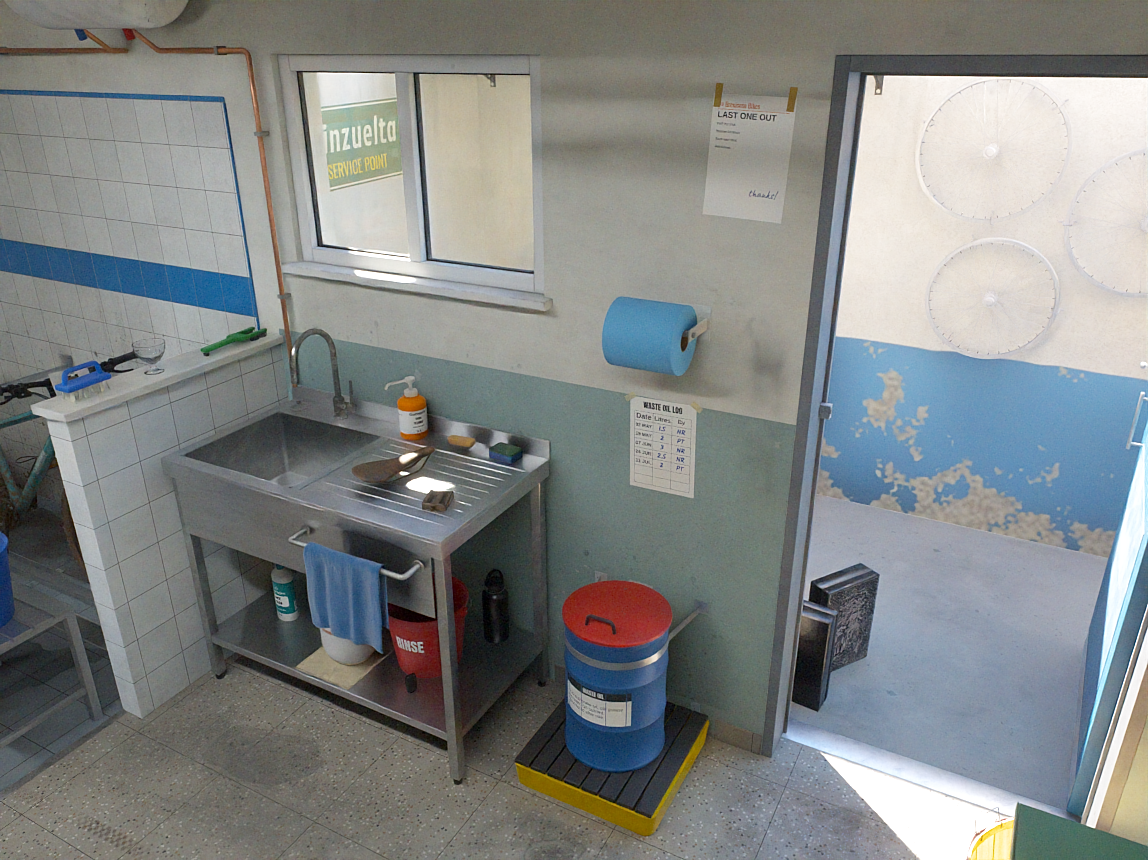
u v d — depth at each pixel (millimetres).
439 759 2876
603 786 2753
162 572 3015
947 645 3406
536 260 2656
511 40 2414
